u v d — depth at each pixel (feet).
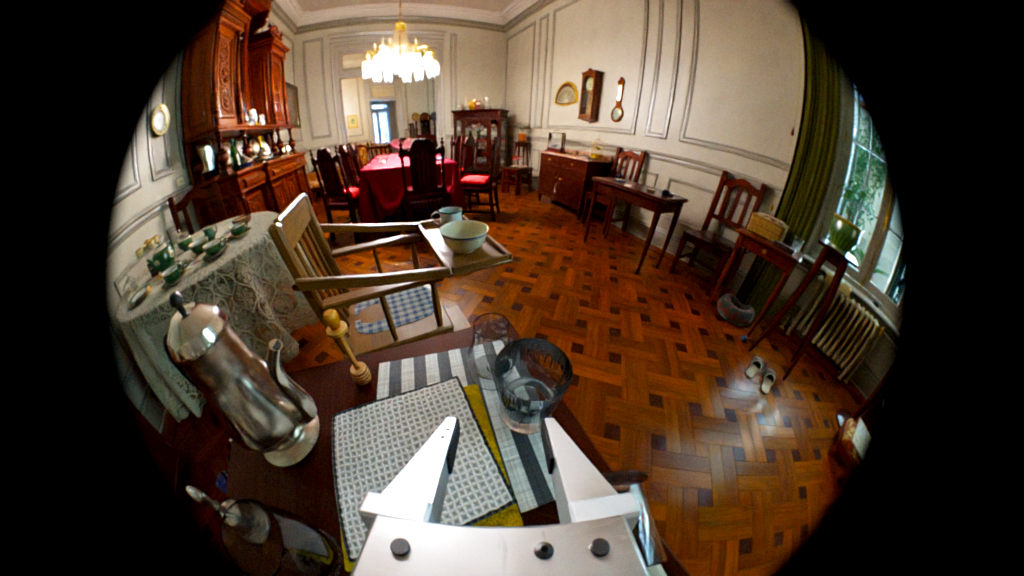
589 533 0.179
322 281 1.494
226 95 3.653
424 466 0.327
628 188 6.437
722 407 3.268
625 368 4.128
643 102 7.788
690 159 6.872
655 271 7.227
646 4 5.675
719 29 4.089
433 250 2.340
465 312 5.340
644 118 8.003
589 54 9.157
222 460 1.944
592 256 7.912
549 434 0.415
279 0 5.257
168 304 1.447
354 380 1.124
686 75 5.890
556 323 5.130
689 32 5.009
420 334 2.297
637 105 8.044
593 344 4.632
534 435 0.949
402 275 1.797
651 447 2.895
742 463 2.383
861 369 2.463
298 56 10.087
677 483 2.398
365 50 11.983
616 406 3.499
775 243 3.804
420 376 1.176
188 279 1.797
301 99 11.811
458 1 11.151
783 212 4.124
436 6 11.447
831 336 3.362
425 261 7.249
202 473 1.585
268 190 6.242
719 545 1.518
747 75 4.144
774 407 3.023
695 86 5.792
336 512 0.610
